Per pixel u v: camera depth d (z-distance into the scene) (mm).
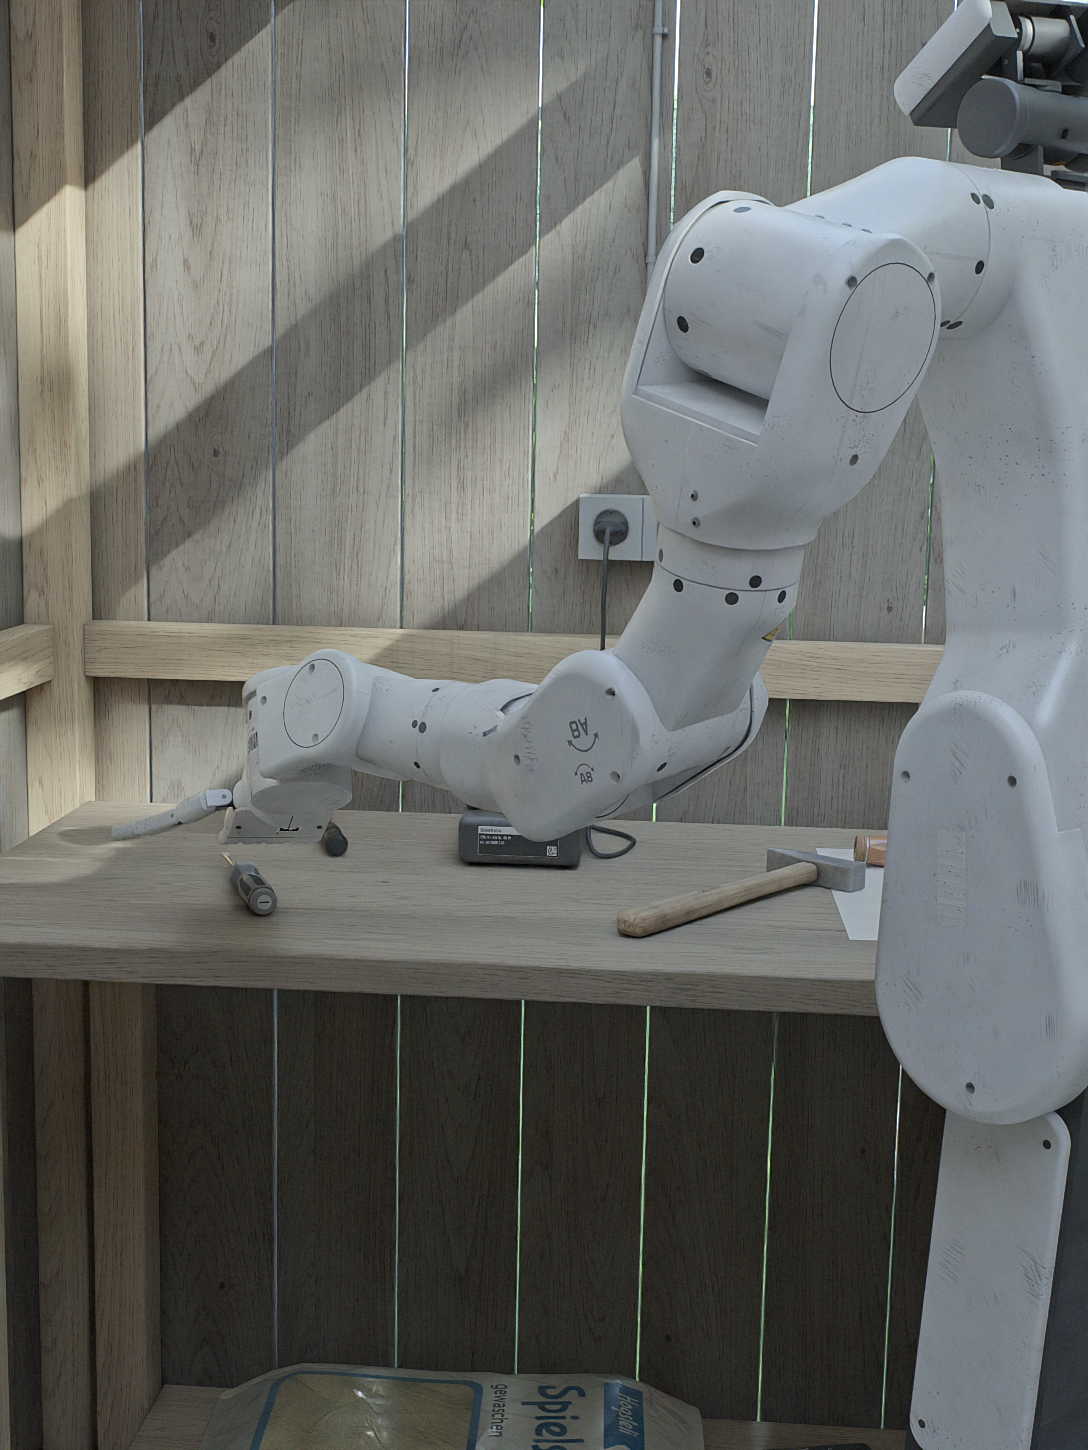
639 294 2095
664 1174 2252
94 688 2218
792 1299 2263
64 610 2145
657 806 2184
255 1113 2284
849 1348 2266
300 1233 2303
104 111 2114
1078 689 1172
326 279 2122
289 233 2117
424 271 2111
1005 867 1160
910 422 2092
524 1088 2250
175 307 2141
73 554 2135
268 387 2146
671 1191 2255
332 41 2081
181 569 2187
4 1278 1753
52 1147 2249
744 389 1109
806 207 1113
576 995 1586
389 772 1426
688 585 1121
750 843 2045
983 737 1164
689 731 1185
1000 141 1182
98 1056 2175
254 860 1925
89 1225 2268
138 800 2235
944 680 1227
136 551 2189
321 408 2145
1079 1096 1209
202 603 2192
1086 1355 1273
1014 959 1161
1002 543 1205
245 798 1530
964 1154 1272
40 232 2081
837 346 1035
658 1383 2294
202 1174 2302
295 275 2124
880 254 1032
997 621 1213
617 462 2126
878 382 1066
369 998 2249
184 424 2161
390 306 2120
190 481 2170
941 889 1198
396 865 1916
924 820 1204
